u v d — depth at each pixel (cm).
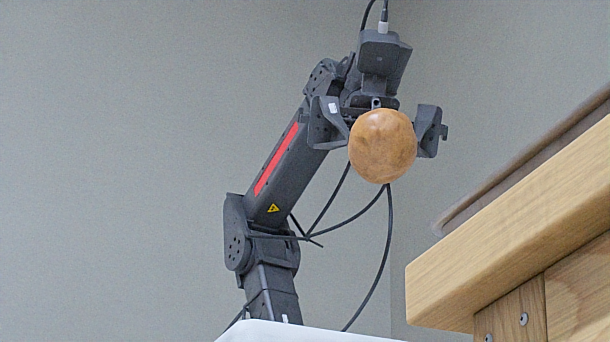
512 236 81.0
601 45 192.1
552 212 77.2
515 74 214.9
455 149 230.1
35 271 218.6
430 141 154.3
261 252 173.8
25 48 234.1
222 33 251.8
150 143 236.5
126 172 232.4
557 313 80.3
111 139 233.8
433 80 243.2
